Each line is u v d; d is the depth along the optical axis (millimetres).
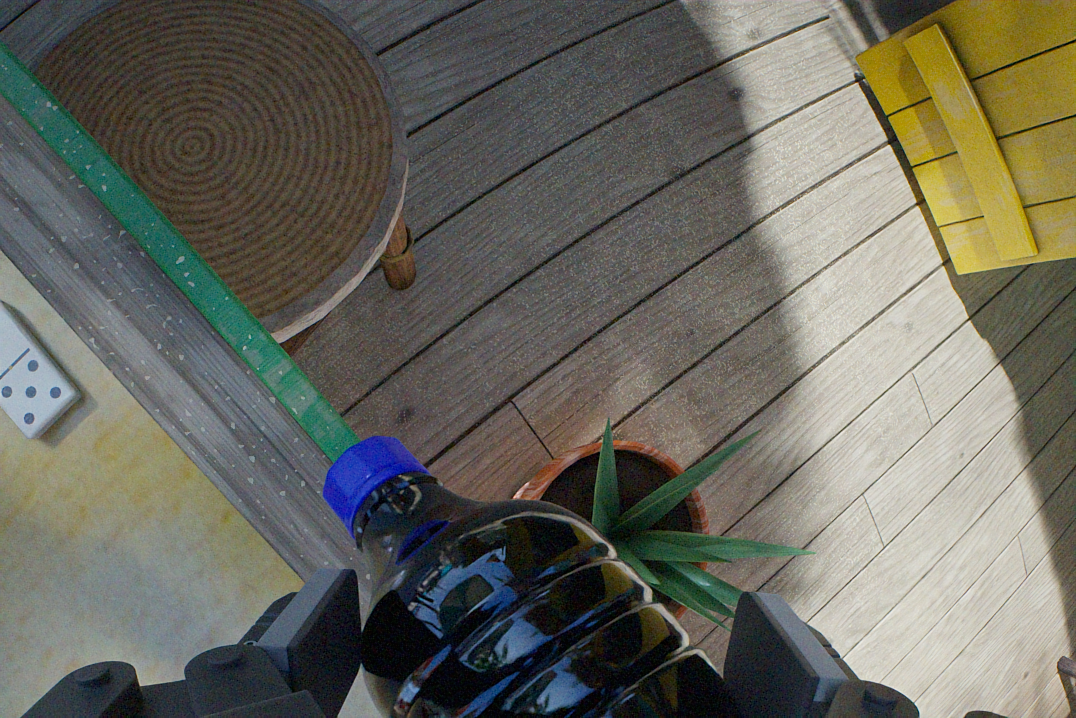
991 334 1094
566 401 960
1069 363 1177
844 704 80
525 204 828
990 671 1451
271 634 96
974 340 1089
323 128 392
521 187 816
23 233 179
